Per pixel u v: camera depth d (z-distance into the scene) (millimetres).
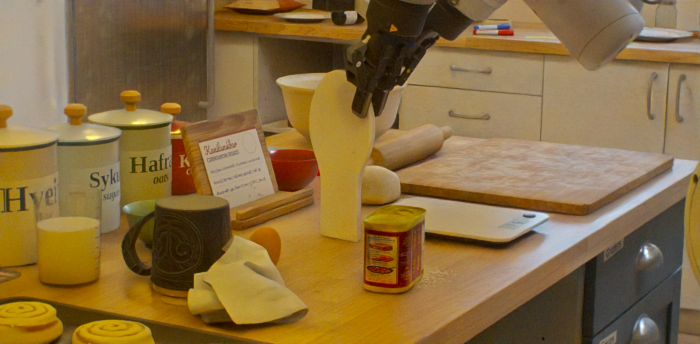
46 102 4151
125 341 1331
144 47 4545
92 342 1330
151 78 4596
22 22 4025
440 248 1836
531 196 2076
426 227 1874
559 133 4448
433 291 1639
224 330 1482
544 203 2058
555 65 4417
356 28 4731
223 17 5050
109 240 1850
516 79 4488
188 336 1421
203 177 1948
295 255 1789
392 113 2534
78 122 1884
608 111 4359
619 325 2181
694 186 1114
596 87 4365
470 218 1929
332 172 1867
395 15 1731
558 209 2049
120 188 1982
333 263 1754
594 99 4374
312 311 1553
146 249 1807
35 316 1396
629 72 4306
